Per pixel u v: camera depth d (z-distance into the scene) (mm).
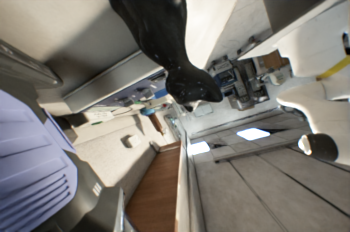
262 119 3284
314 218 866
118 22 72
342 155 221
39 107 60
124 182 442
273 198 1109
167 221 282
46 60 81
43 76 70
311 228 821
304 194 1047
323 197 974
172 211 304
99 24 69
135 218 326
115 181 407
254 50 387
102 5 60
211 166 1974
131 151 574
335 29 278
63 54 81
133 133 672
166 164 593
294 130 2136
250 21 1231
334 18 270
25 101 53
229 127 3515
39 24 58
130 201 407
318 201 959
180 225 681
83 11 59
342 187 994
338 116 285
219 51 1779
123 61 109
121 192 80
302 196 1037
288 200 1046
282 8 315
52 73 87
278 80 1677
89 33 73
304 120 2152
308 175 1206
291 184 1178
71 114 235
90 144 384
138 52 104
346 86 302
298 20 264
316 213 890
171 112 2720
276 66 2492
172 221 277
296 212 941
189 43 129
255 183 1341
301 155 1500
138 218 322
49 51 75
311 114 342
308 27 298
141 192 436
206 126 3619
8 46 53
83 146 358
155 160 703
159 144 985
